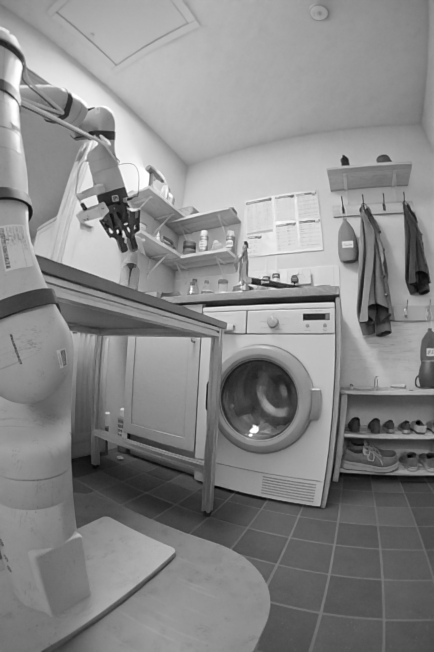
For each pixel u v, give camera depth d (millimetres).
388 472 1016
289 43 989
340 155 1609
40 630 115
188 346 1298
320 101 1400
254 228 1851
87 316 847
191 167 2257
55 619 137
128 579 230
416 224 1251
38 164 2066
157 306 628
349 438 1372
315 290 1018
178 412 1272
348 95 1287
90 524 335
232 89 1404
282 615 376
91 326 1170
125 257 1649
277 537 716
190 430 1218
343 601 388
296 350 1032
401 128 1387
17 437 187
